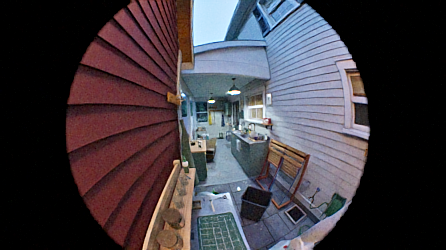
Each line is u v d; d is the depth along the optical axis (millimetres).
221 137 5819
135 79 284
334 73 352
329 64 368
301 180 943
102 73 98
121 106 227
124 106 245
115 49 107
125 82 228
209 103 5420
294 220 629
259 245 460
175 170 576
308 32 386
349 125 275
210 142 3562
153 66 427
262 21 1154
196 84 2738
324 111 662
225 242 311
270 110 1869
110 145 166
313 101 824
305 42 562
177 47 840
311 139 907
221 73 1570
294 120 1239
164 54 539
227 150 3816
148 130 431
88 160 62
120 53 143
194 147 2095
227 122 5155
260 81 2083
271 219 844
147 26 205
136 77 289
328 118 609
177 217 230
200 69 1471
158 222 201
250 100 3086
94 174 70
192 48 943
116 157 183
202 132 5623
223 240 330
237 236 353
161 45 453
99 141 120
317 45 393
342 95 330
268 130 2005
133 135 301
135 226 122
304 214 612
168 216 225
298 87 1049
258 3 769
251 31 1767
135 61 247
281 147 1480
